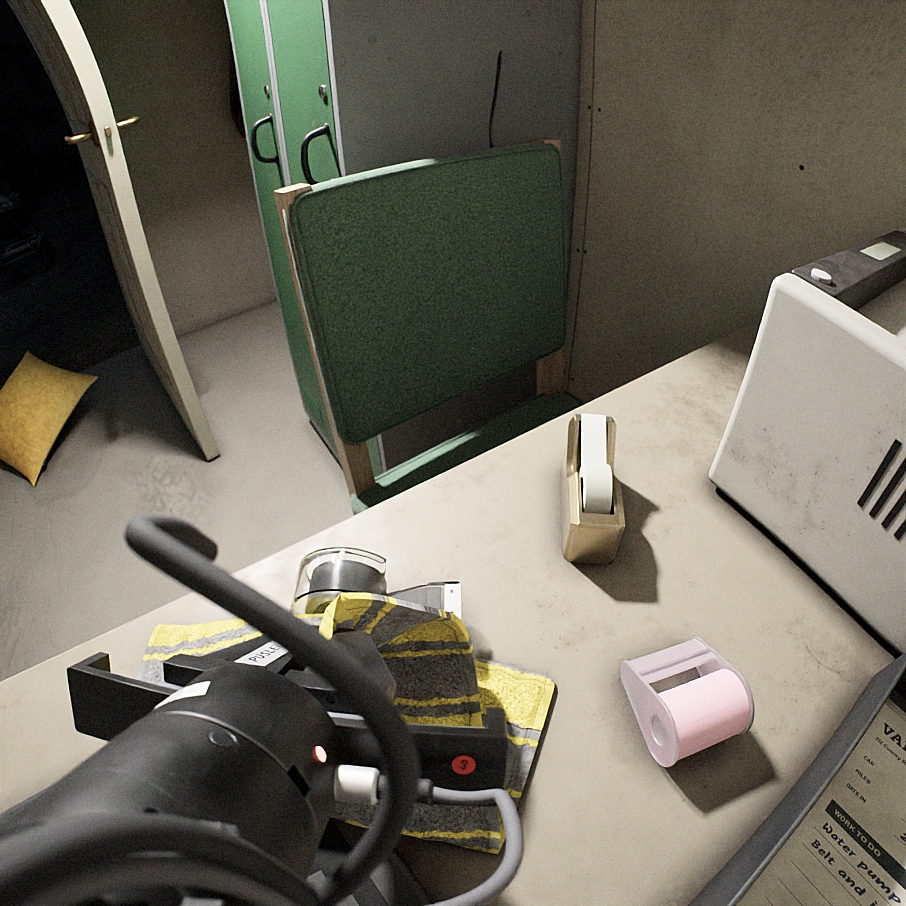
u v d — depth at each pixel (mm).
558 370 945
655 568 381
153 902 57
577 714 306
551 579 380
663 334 908
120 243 1226
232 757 98
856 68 436
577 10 676
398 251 633
